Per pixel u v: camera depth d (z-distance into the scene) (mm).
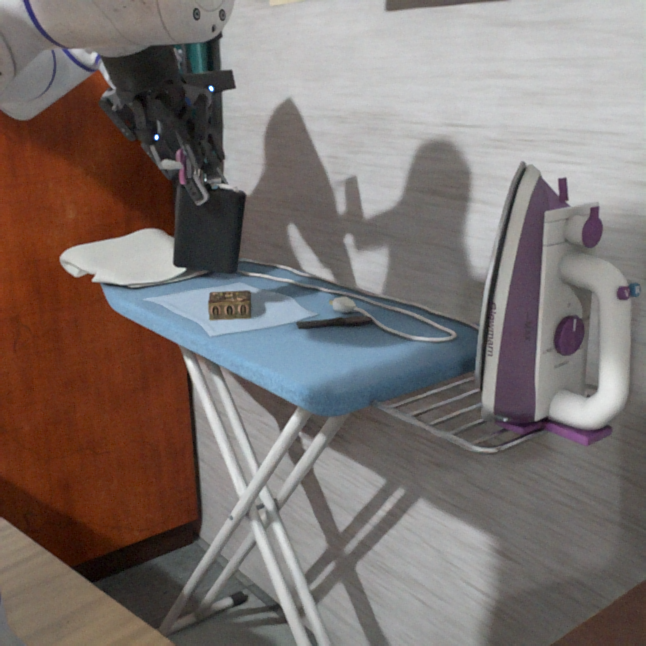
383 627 1568
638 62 923
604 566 1109
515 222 798
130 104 898
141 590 1951
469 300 1213
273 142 1533
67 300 1757
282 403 1698
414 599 1470
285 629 1804
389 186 1302
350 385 912
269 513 1389
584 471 1105
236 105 1609
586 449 1095
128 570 2030
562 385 824
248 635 1787
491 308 805
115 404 1886
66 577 650
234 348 1041
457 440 813
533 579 1222
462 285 1218
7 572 658
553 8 997
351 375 942
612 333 748
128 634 583
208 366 1456
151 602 1906
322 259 1485
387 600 1539
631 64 931
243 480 1387
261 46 1502
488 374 829
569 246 777
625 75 940
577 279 764
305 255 1525
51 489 1835
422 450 1369
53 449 1816
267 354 1016
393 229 1315
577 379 838
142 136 931
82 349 1805
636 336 999
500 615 1296
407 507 1432
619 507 1070
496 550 1274
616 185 979
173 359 1954
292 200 1522
